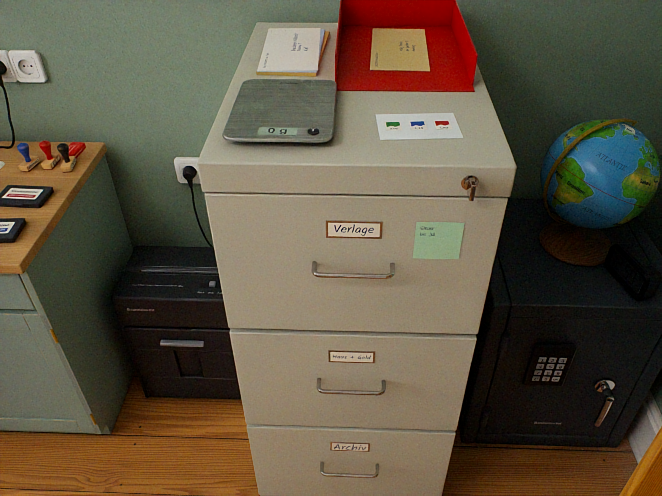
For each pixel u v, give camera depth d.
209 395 1.733
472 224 0.901
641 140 1.219
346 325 1.059
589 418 1.543
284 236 0.932
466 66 1.093
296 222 0.913
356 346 1.095
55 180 1.406
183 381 1.695
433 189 0.863
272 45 1.182
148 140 1.571
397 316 1.038
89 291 1.493
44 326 1.310
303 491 1.453
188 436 1.667
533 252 1.423
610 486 1.537
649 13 1.306
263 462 1.374
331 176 0.856
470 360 1.106
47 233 1.268
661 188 1.533
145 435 1.671
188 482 1.558
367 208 0.890
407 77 1.072
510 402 1.514
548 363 1.387
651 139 1.504
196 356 1.638
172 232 1.773
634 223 1.510
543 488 1.535
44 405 1.518
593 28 1.332
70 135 1.572
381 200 0.879
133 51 1.415
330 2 1.321
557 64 1.389
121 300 1.490
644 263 1.273
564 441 1.613
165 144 1.577
